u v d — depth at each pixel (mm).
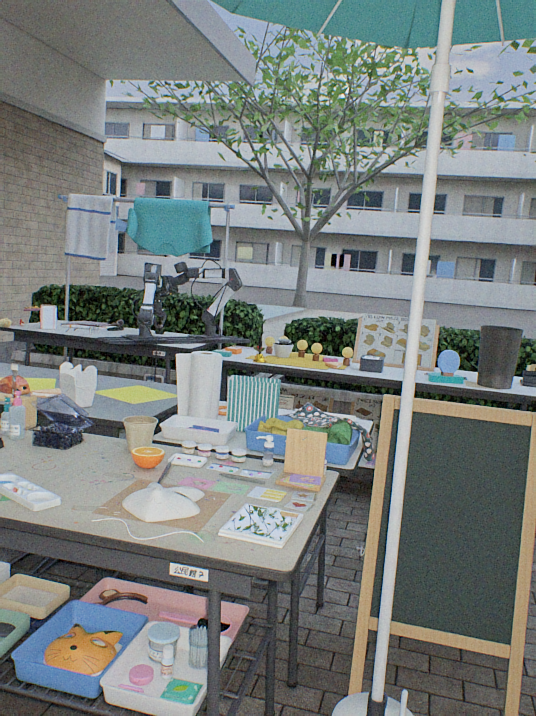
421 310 1288
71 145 5917
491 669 2052
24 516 1256
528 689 1967
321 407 3791
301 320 4326
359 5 1732
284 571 1114
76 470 1539
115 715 1326
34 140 5385
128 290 4488
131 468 1583
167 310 4360
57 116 5617
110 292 4460
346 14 1760
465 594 1825
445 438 1887
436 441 1892
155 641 1484
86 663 1430
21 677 1400
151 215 4010
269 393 1973
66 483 1449
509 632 1788
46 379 2360
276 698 1836
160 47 5246
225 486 1506
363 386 4090
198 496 1410
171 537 1213
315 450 1580
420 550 1866
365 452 1916
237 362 3406
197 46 5149
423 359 3614
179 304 4326
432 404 1900
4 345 5293
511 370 3152
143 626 1547
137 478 1516
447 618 1828
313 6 1725
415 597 1853
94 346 3638
